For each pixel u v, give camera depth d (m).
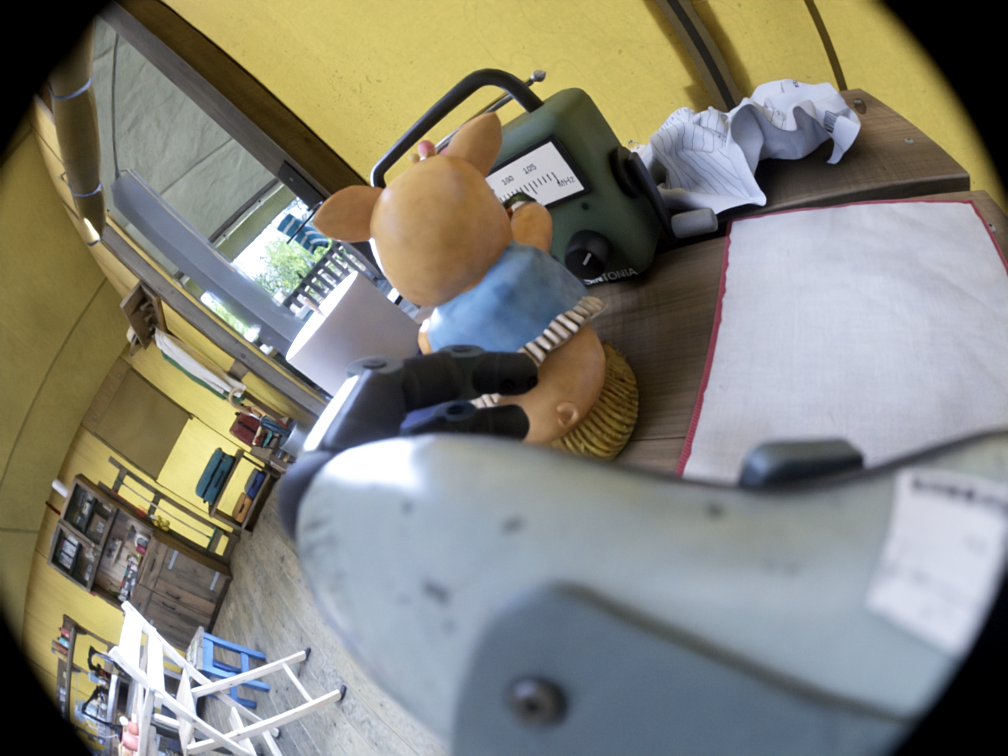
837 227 0.128
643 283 0.211
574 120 0.151
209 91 0.346
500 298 0.115
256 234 3.933
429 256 0.108
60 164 0.694
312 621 1.485
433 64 0.373
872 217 0.112
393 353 0.213
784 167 0.178
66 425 1.761
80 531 1.747
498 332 0.119
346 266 7.297
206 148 2.346
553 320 0.121
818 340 0.114
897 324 0.087
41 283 1.089
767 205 0.173
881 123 0.121
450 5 0.292
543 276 0.121
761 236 0.163
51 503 1.569
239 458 2.827
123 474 2.216
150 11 0.192
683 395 0.150
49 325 1.296
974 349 0.054
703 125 0.210
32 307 1.062
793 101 0.165
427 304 0.128
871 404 0.086
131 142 1.446
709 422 0.133
